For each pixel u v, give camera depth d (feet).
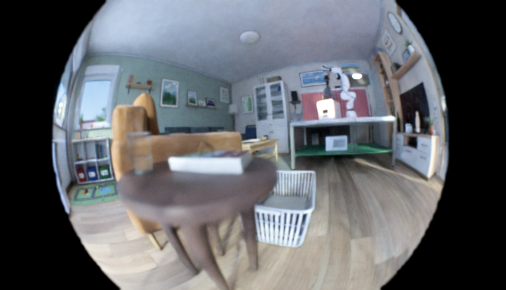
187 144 1.957
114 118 0.987
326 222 1.996
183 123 9.687
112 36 1.914
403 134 2.831
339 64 8.812
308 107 9.288
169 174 0.821
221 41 7.049
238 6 4.050
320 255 1.196
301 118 11.335
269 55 9.354
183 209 0.392
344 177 4.042
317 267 0.966
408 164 2.333
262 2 3.800
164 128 8.206
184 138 1.932
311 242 1.568
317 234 1.730
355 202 2.300
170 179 0.712
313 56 8.978
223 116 13.914
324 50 7.746
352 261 0.740
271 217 1.685
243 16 4.874
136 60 5.477
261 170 0.879
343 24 4.120
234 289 0.769
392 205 1.330
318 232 1.776
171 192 0.522
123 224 1.420
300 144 10.096
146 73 6.496
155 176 0.748
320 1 2.950
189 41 6.301
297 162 7.523
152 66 6.814
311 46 7.545
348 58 7.975
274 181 0.734
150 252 1.072
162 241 1.505
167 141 1.661
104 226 0.818
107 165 4.059
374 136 10.530
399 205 1.113
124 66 4.718
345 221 1.796
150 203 0.382
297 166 6.659
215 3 3.594
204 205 0.430
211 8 3.904
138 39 3.956
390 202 1.482
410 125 2.323
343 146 5.657
